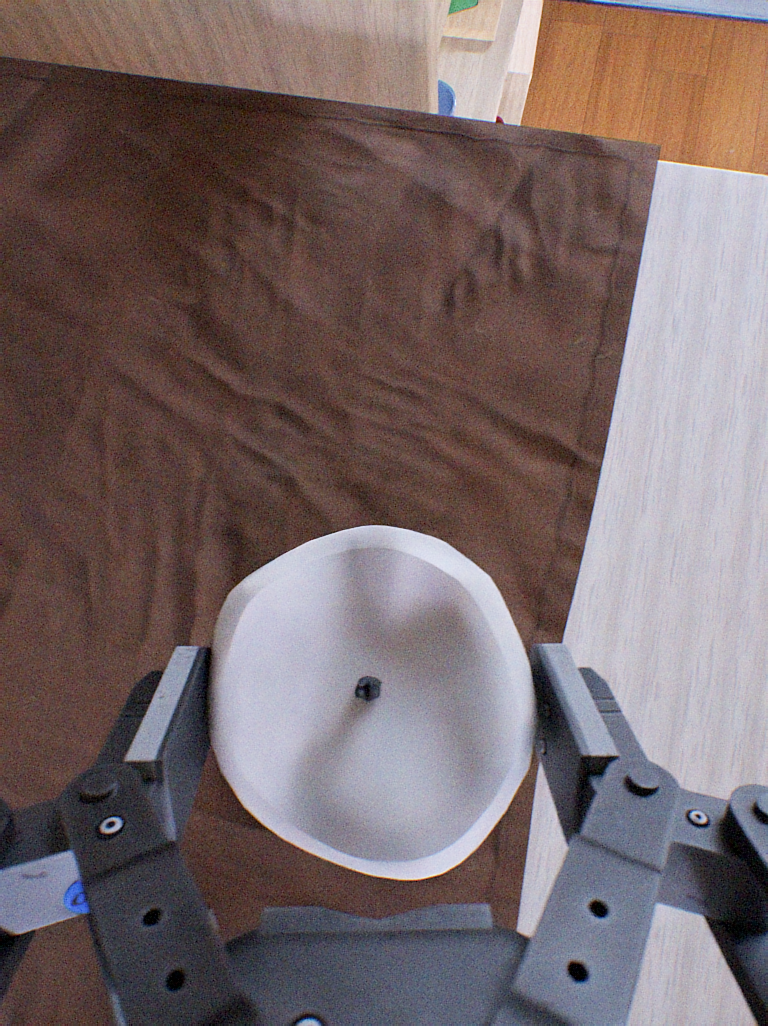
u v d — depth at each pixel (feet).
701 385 0.735
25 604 0.736
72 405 0.786
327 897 0.646
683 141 3.779
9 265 0.838
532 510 0.716
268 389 0.772
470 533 0.715
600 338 0.754
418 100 1.014
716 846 0.344
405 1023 0.254
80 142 0.872
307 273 0.802
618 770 0.369
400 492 0.732
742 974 0.336
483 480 0.727
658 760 0.653
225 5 0.933
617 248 0.777
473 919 0.296
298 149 0.842
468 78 2.341
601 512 0.712
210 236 0.824
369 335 0.777
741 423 0.722
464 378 0.756
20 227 0.849
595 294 0.766
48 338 0.809
